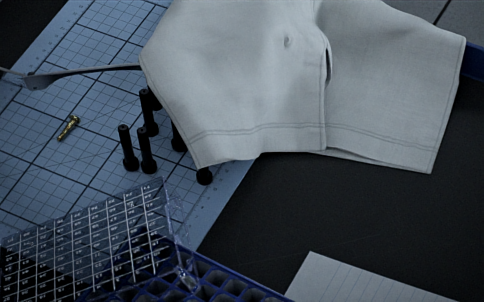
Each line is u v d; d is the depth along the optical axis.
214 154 0.773
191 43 0.839
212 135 0.779
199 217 0.813
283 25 0.849
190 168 0.843
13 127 0.864
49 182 0.830
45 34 0.930
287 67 0.855
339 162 0.854
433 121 0.877
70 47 0.922
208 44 0.841
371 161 0.853
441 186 0.840
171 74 0.817
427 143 0.864
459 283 0.782
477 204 0.829
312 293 0.775
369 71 0.902
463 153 0.861
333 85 0.902
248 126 0.810
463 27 2.028
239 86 0.817
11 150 0.849
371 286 0.779
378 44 0.907
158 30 0.842
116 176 0.836
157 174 0.838
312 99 0.855
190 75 0.821
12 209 0.812
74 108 0.879
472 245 0.804
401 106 0.885
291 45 0.849
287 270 0.788
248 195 0.831
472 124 0.880
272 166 0.850
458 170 0.850
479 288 0.779
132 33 0.934
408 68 0.894
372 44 0.908
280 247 0.801
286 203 0.827
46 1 0.960
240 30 0.845
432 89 0.887
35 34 0.934
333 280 0.782
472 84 0.908
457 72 0.883
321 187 0.838
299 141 0.855
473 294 0.775
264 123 0.843
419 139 0.867
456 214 0.823
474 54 0.889
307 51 0.861
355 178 0.844
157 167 0.843
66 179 0.832
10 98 0.883
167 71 0.819
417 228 0.814
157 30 0.843
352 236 0.808
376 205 0.827
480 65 0.897
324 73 0.861
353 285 0.780
